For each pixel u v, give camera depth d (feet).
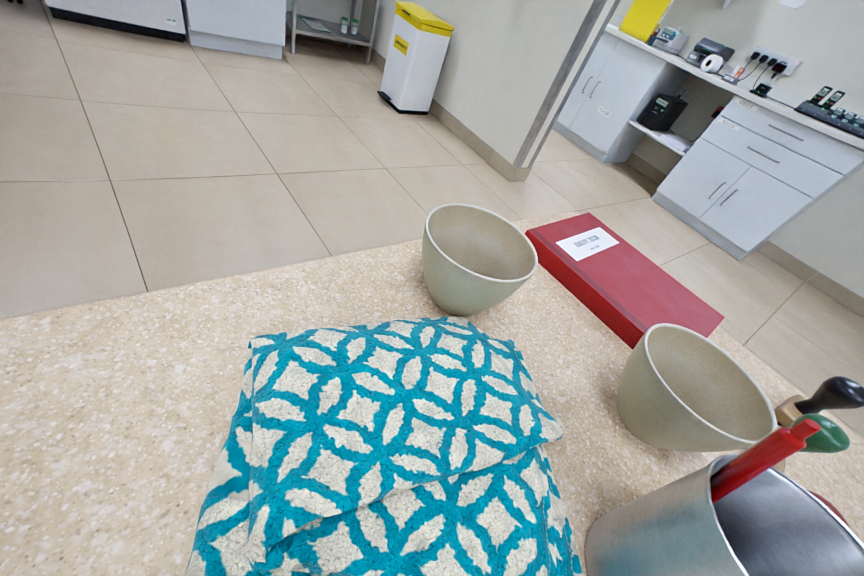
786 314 7.949
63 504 0.584
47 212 3.995
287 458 0.594
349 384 0.741
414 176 7.011
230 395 0.762
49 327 0.748
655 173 11.510
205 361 0.793
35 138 4.666
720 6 9.629
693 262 8.339
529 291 1.319
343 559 0.558
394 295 1.100
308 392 0.692
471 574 0.613
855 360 7.424
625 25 10.041
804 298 8.827
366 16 10.638
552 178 9.121
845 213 8.859
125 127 5.347
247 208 4.989
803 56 8.805
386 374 0.785
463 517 0.668
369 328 0.891
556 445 0.922
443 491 0.685
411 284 1.154
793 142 7.978
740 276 8.607
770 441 0.538
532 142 7.628
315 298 1.001
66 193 4.238
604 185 9.955
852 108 8.465
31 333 0.732
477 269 1.212
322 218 5.333
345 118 7.801
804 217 9.341
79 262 3.711
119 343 0.765
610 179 10.446
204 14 7.483
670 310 1.383
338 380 0.738
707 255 8.866
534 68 7.114
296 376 0.705
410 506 0.651
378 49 10.582
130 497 0.609
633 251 1.625
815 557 0.623
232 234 4.586
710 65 8.822
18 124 4.739
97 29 6.990
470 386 0.830
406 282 1.153
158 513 0.606
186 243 4.272
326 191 5.811
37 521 0.566
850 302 9.123
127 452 0.647
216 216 4.710
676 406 0.832
